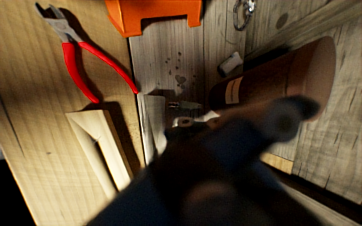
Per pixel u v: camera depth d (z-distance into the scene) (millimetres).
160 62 175
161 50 173
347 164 167
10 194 635
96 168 139
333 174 182
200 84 223
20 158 118
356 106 155
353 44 152
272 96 116
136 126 173
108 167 145
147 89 172
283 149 247
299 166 226
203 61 218
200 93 227
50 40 114
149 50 164
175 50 184
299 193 201
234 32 246
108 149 142
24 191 123
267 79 117
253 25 283
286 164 243
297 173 231
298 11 199
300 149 221
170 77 188
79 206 153
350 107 159
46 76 117
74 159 141
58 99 125
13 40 103
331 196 187
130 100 162
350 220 149
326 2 168
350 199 168
